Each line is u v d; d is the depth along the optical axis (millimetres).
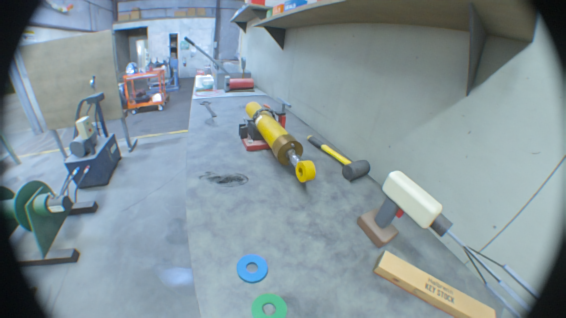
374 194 561
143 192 1462
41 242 594
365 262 350
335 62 747
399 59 472
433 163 429
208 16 6096
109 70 1390
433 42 357
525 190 207
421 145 460
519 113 209
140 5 4758
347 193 555
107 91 1483
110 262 827
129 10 4639
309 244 388
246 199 488
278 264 338
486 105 274
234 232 392
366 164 617
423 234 417
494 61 234
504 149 248
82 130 1068
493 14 157
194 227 382
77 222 961
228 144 729
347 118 745
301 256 360
